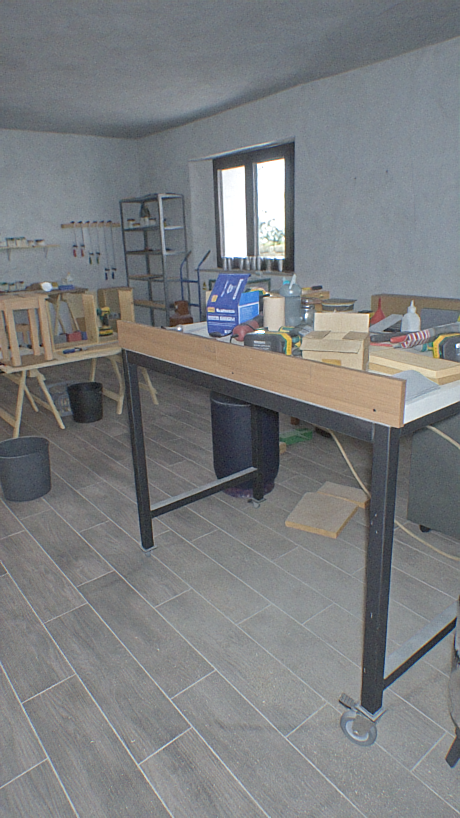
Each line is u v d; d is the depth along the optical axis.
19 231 5.957
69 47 3.314
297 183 4.698
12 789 1.333
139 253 6.441
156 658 1.730
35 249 6.106
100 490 2.899
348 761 1.371
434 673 1.630
